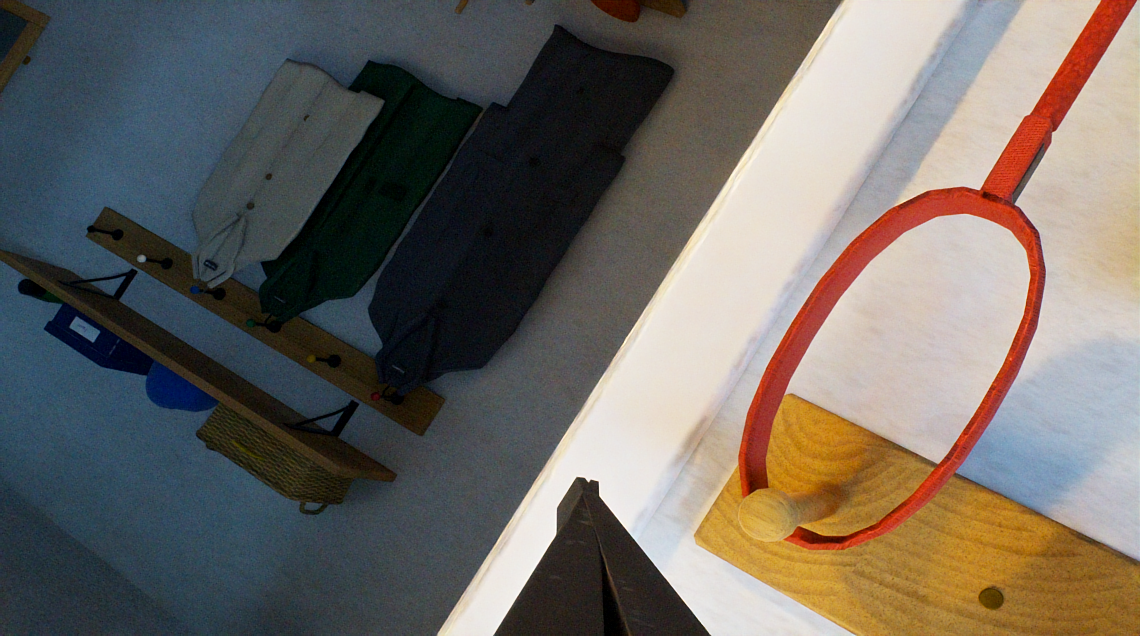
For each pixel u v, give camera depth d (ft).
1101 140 1.478
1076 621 1.292
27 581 7.305
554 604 0.515
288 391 8.070
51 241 9.262
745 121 7.372
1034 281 1.219
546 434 7.289
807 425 1.456
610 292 7.392
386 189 7.967
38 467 8.691
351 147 8.037
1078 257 1.450
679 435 1.519
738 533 1.451
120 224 8.958
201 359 8.132
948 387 1.464
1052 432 1.407
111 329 7.836
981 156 1.527
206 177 8.858
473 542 7.271
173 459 8.267
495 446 7.393
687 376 1.537
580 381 7.302
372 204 7.980
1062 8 1.541
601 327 7.349
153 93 9.293
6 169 9.665
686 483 1.552
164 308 8.664
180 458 8.247
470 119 7.900
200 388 7.440
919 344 1.491
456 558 7.284
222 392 7.370
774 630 1.461
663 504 1.556
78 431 8.645
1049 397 1.419
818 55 1.594
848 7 1.598
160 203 8.955
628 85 7.445
